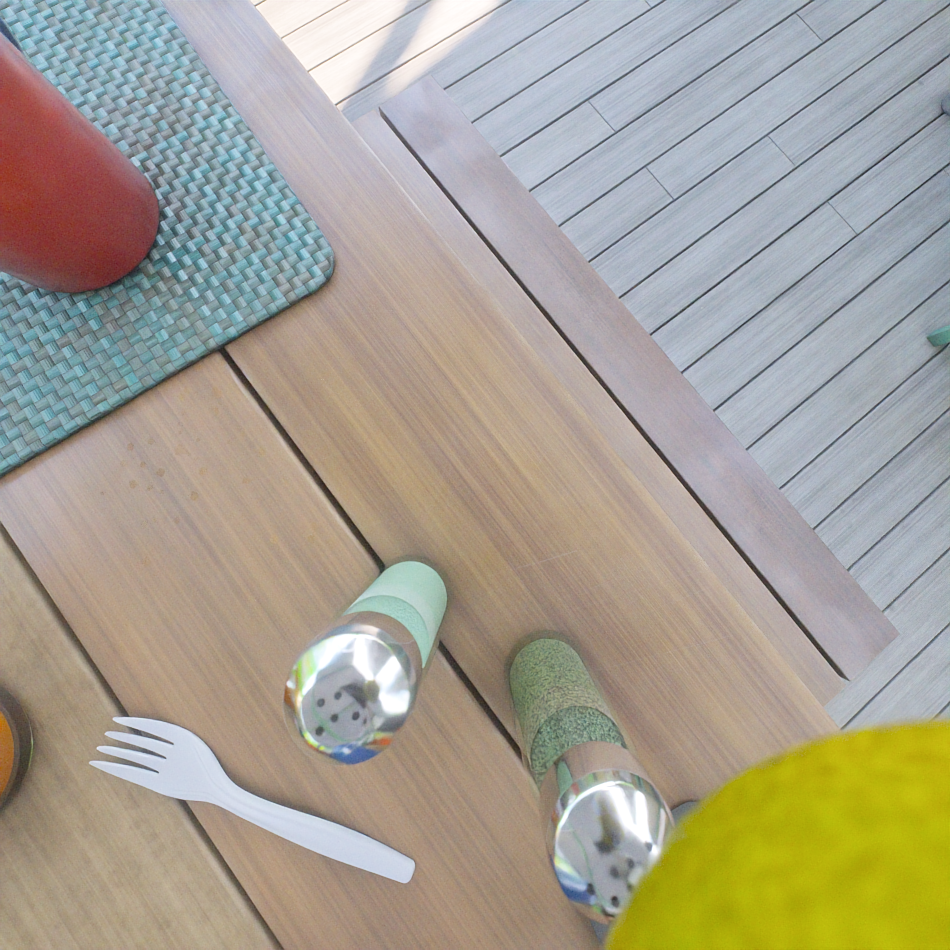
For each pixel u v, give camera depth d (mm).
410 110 511
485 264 489
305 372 171
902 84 1096
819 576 460
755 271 1005
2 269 148
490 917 148
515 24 1063
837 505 939
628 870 73
